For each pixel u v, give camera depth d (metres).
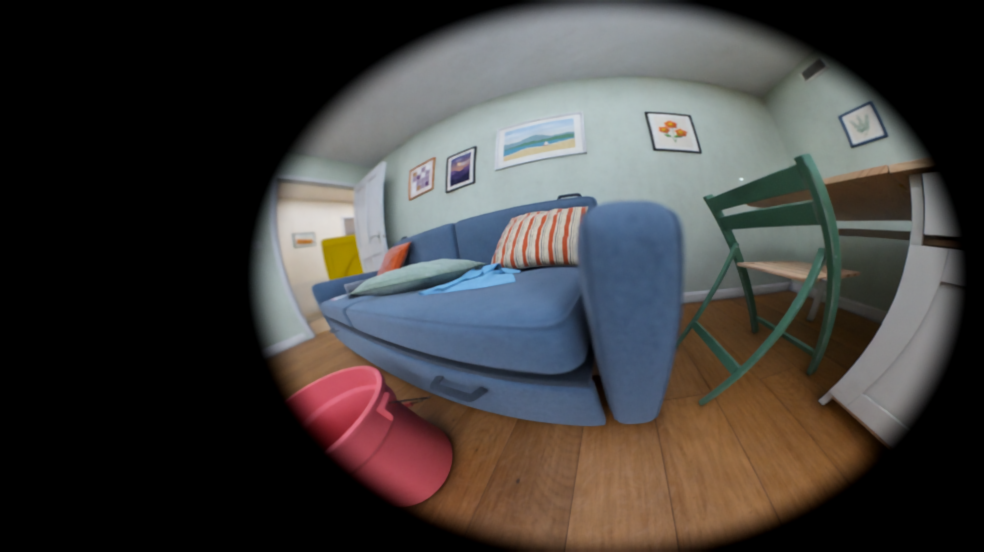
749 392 0.325
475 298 0.258
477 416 0.287
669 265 0.142
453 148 0.766
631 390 0.197
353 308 0.215
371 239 0.832
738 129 0.690
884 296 0.292
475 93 0.484
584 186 0.914
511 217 0.757
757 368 0.413
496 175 0.876
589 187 0.916
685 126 0.721
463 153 0.782
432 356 0.232
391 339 0.204
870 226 0.337
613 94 0.642
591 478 0.145
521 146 0.798
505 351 0.179
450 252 0.819
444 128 0.673
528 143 0.792
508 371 0.224
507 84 0.493
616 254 0.139
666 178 0.881
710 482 0.099
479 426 0.253
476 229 0.771
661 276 0.144
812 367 0.275
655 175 0.878
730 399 0.322
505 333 0.173
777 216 0.257
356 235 0.796
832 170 0.430
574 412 0.237
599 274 0.149
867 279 0.405
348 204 0.939
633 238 0.135
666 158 0.833
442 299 0.251
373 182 0.638
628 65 0.432
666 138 0.771
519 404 0.238
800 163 0.131
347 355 0.318
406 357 0.232
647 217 0.132
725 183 0.864
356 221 0.744
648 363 0.177
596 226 0.138
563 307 0.230
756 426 0.205
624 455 0.206
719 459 0.150
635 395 0.202
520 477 0.128
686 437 0.235
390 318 0.189
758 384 0.343
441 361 0.223
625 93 0.635
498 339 0.173
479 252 0.818
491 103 0.625
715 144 0.765
